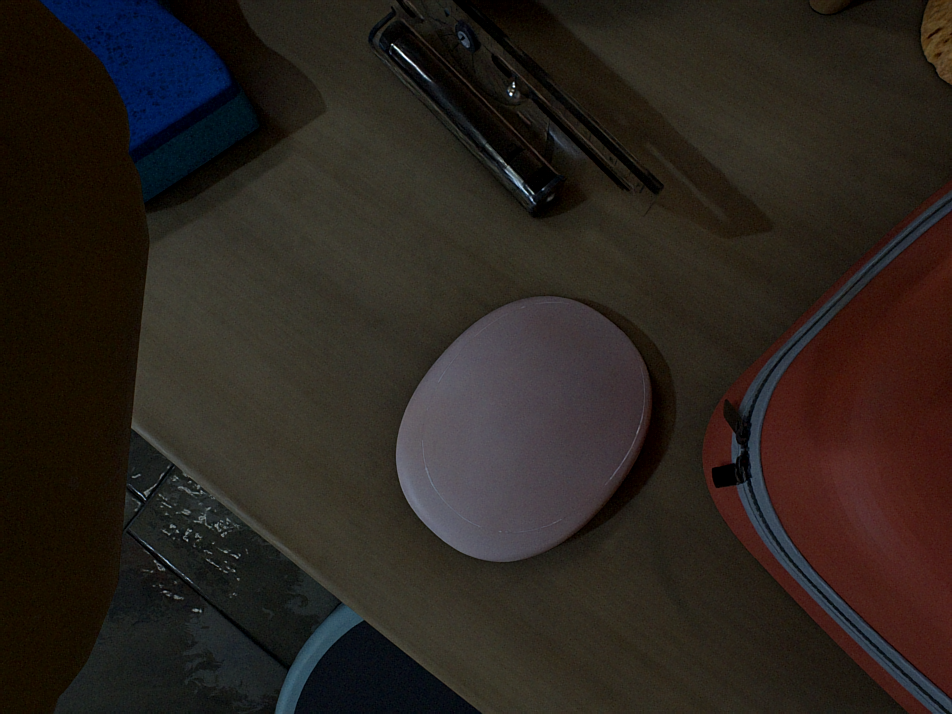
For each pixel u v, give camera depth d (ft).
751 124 0.667
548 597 0.579
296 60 0.700
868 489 0.343
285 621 2.939
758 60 0.682
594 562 0.584
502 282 0.641
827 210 0.645
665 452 0.602
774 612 0.570
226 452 0.615
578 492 0.536
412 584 0.585
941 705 0.419
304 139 0.680
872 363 0.363
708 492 0.593
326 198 0.665
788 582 0.495
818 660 0.561
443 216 0.657
